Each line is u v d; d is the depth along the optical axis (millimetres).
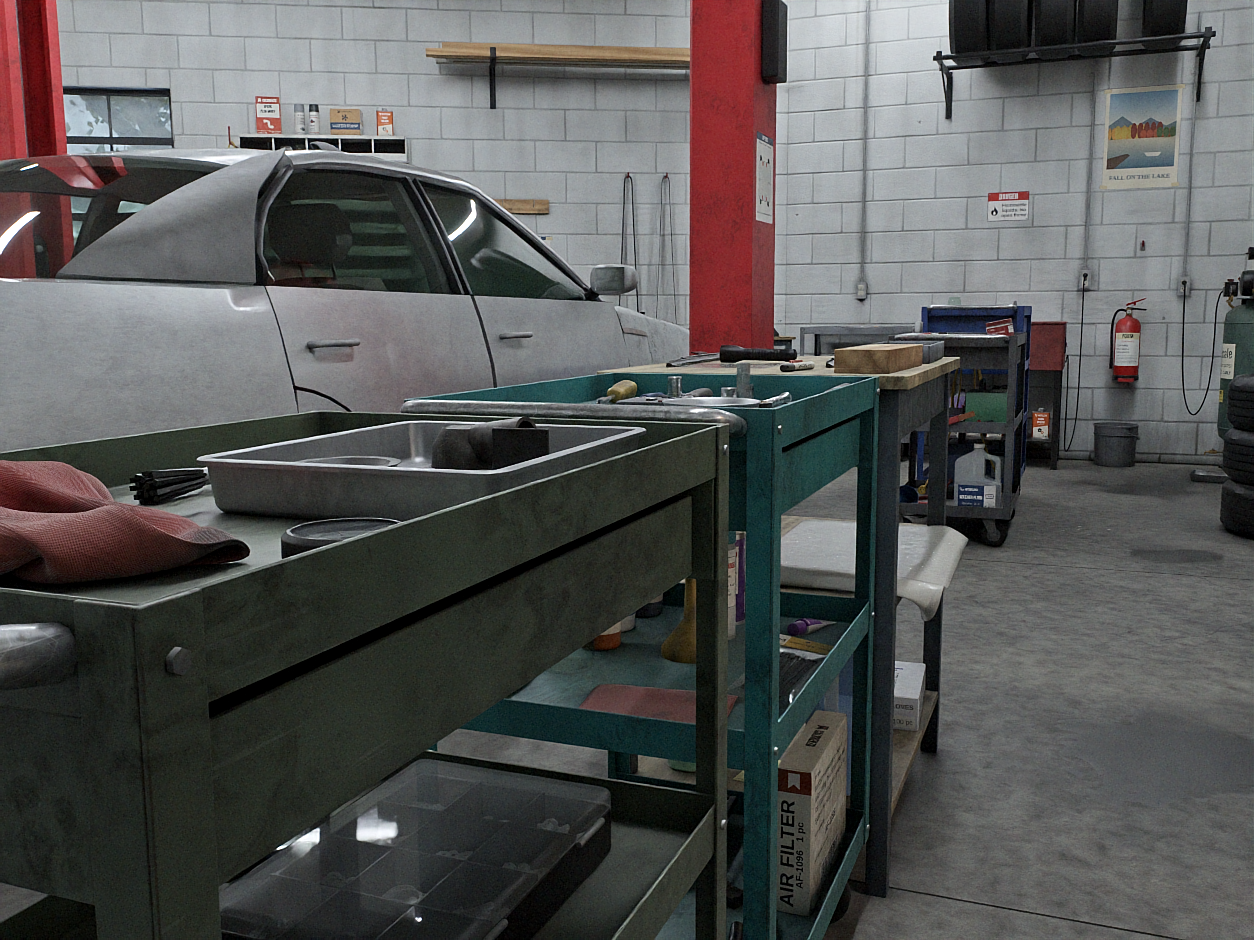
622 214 7701
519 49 7127
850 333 7317
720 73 3517
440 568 567
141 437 946
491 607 655
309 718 503
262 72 7275
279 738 484
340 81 7346
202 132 7276
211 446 1022
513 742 2569
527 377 3771
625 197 7690
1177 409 7100
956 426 4614
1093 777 2360
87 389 2164
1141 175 7007
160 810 396
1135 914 1825
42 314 2111
